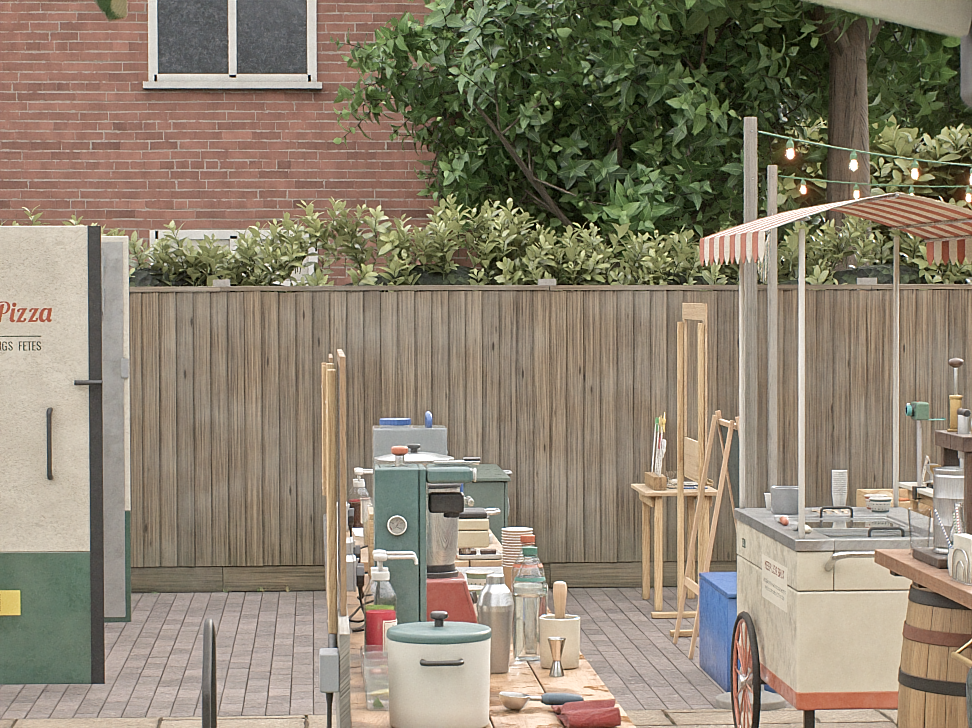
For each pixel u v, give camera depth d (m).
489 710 5.397
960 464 7.354
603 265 15.685
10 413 11.000
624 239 16.976
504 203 18.018
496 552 8.570
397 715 5.151
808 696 8.687
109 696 10.901
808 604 8.679
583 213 18.104
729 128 17.816
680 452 13.418
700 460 12.700
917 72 18.483
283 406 14.665
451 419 14.738
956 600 6.770
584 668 5.992
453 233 15.975
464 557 8.405
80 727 10.124
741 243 8.990
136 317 14.585
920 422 13.146
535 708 5.421
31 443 11.007
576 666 5.987
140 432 14.605
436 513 6.525
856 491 14.609
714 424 12.418
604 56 17.024
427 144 18.744
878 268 15.903
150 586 14.646
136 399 14.600
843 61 17.327
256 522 14.670
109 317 13.051
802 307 8.655
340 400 5.262
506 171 18.083
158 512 14.625
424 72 18.523
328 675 5.012
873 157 17.769
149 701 10.766
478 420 14.742
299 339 14.660
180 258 15.534
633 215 16.958
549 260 15.669
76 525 11.025
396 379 14.699
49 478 10.963
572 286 14.751
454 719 5.112
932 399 14.937
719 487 11.904
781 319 14.849
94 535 11.022
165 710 10.532
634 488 14.136
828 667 8.691
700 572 12.717
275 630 13.048
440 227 15.605
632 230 16.953
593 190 17.536
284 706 10.626
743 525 9.753
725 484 14.860
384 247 15.636
